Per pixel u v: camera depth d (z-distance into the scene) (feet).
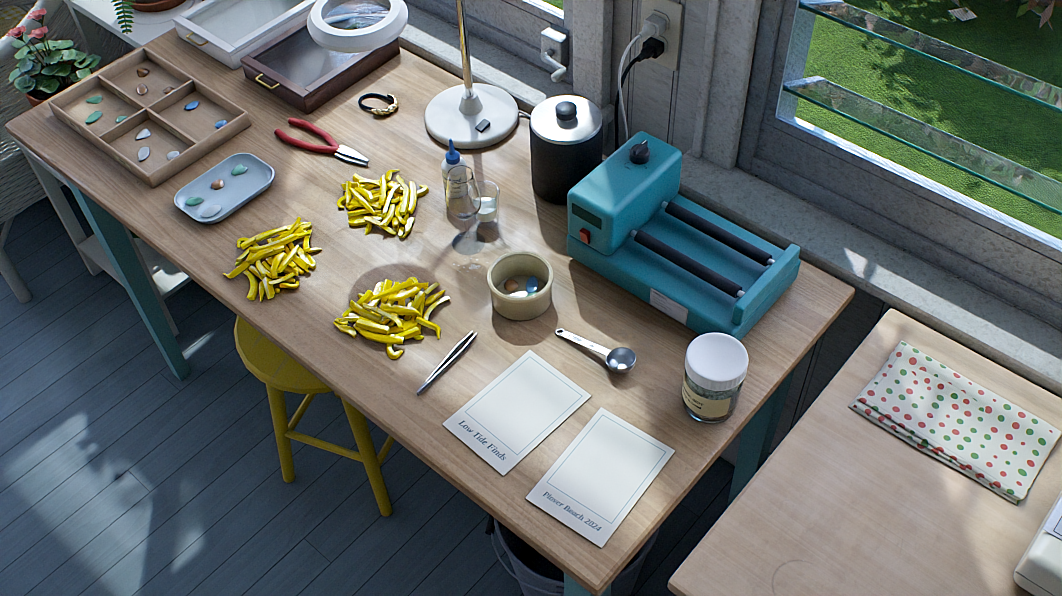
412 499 6.625
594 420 4.089
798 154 4.726
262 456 6.888
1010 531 3.701
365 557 6.366
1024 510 3.755
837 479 3.875
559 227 4.825
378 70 5.698
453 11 5.832
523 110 5.477
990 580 3.581
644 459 3.961
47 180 7.286
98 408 7.207
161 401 7.226
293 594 6.221
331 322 4.494
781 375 4.213
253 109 5.513
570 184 4.796
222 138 5.309
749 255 4.352
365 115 5.439
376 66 5.690
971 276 4.431
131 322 7.727
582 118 4.690
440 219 4.893
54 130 5.468
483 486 3.919
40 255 8.243
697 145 4.991
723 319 4.206
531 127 4.696
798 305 4.450
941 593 3.558
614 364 4.267
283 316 4.528
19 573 6.381
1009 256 4.258
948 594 3.554
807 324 4.378
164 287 7.443
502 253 4.728
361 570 6.309
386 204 4.875
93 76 5.625
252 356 5.585
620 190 4.339
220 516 6.597
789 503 3.816
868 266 4.540
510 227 4.838
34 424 7.136
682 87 4.932
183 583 6.296
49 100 5.647
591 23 5.006
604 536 3.751
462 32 4.932
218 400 7.212
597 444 4.014
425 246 4.778
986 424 3.987
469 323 4.458
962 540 3.687
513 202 4.950
